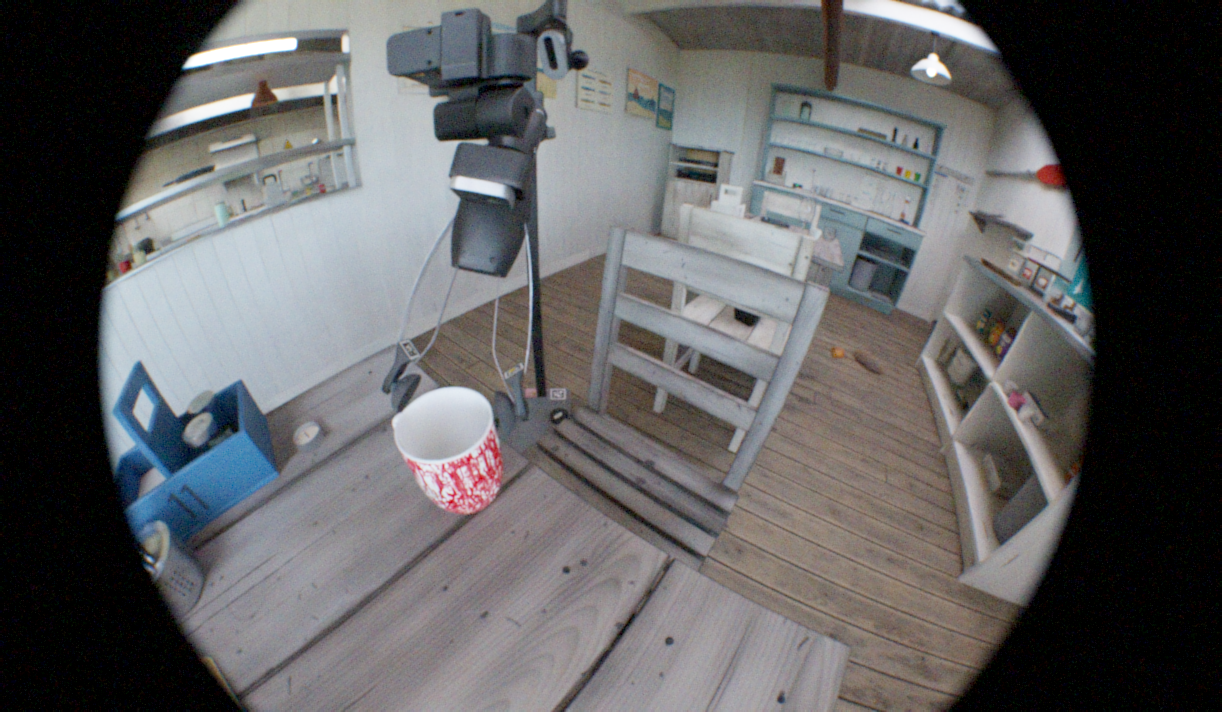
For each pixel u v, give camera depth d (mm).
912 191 2224
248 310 1014
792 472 1173
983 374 1418
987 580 547
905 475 1092
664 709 145
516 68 203
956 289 1443
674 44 2818
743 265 490
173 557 114
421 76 214
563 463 683
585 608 209
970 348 1146
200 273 772
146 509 119
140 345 581
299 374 1325
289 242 1092
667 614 205
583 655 179
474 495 246
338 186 1418
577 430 760
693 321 586
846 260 2635
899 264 2410
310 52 2297
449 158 1622
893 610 644
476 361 1723
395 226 1535
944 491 980
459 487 232
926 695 377
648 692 156
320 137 3014
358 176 1276
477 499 252
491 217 245
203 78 451
